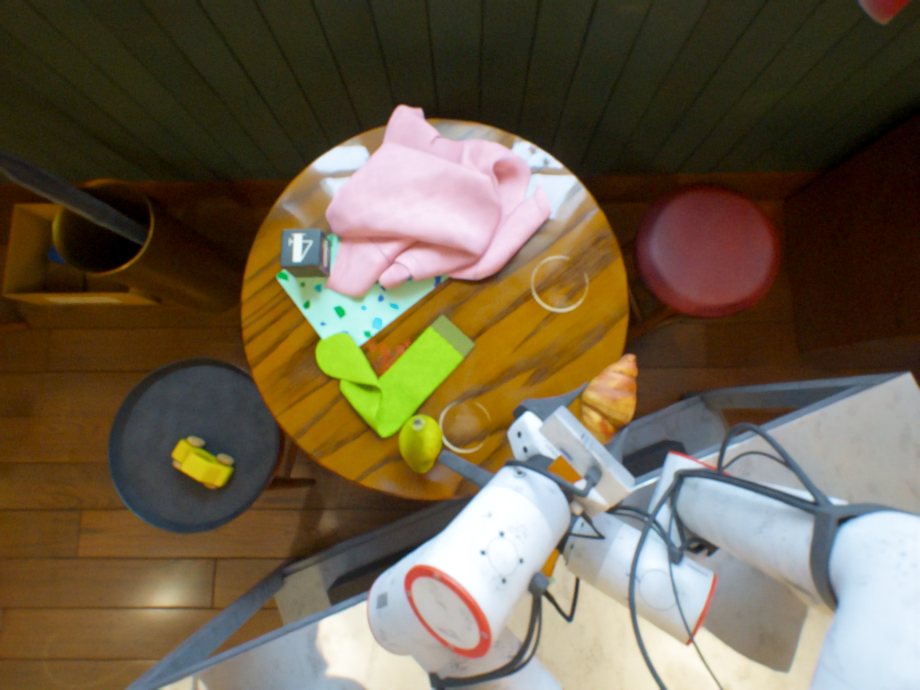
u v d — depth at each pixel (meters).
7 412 1.501
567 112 1.115
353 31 0.875
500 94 1.051
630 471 1.190
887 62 0.961
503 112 1.114
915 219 1.081
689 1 0.815
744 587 0.690
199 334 1.523
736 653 0.677
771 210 1.539
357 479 0.726
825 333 1.357
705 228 1.061
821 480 0.709
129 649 1.392
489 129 0.804
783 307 1.493
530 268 0.768
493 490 0.421
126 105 1.084
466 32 0.879
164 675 0.790
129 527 1.442
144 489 1.002
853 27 0.874
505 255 0.747
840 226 1.299
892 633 0.233
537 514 0.402
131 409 1.025
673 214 1.069
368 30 0.873
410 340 0.755
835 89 1.043
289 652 0.691
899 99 1.076
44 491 1.463
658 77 1.000
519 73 0.986
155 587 1.415
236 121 1.145
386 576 0.463
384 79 1.002
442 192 0.743
